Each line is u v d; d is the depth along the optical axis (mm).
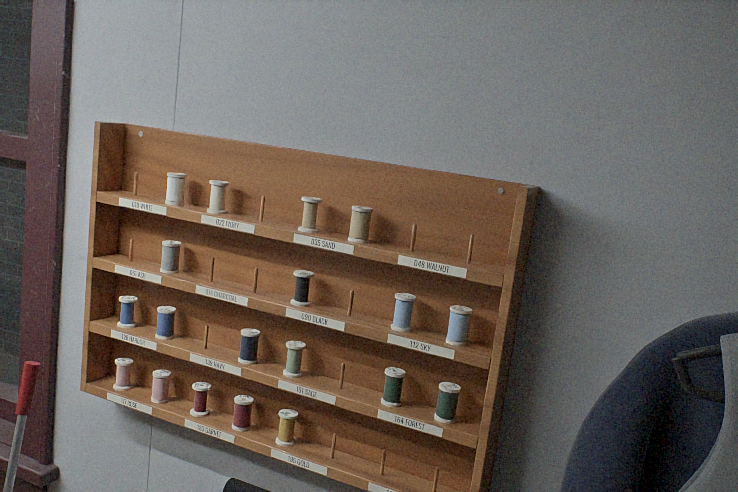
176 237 1262
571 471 903
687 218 933
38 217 1392
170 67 1241
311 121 1141
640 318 971
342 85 1112
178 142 1237
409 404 1095
